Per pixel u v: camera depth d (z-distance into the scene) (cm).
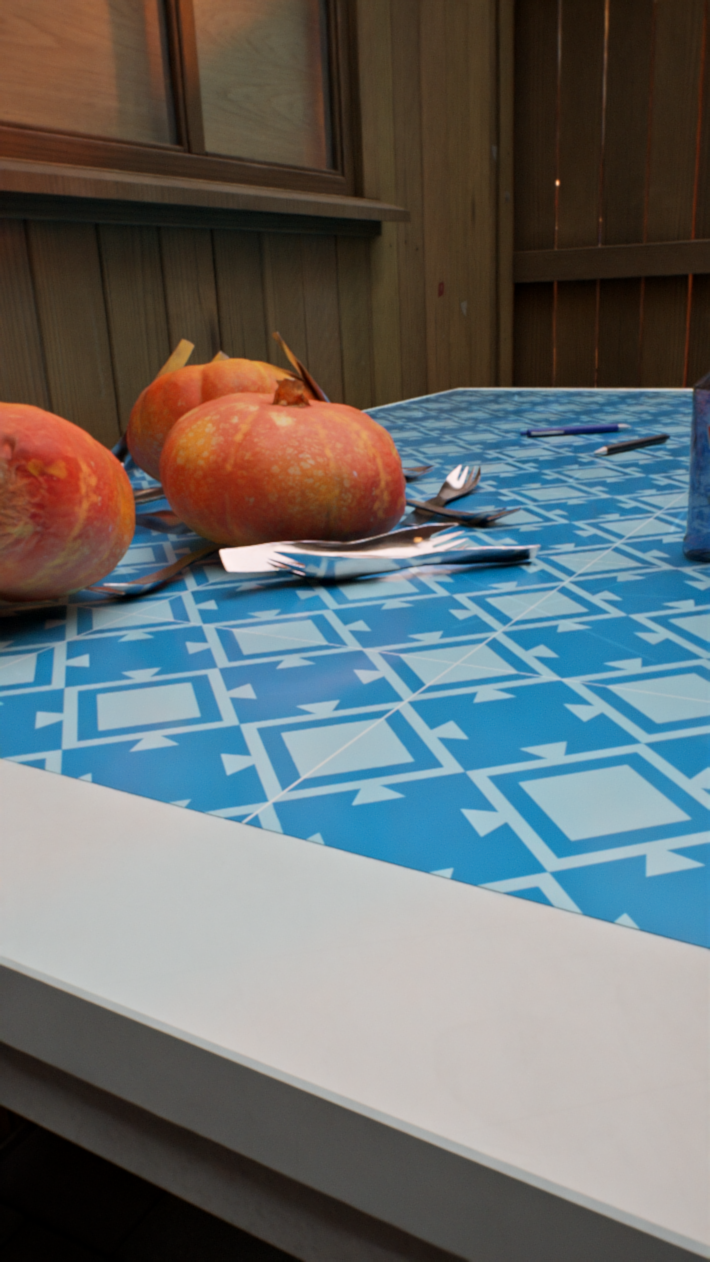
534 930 29.2
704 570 64.1
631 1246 20.3
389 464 68.6
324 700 46.5
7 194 109.9
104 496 55.2
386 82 182.1
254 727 43.9
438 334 213.3
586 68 224.9
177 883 32.5
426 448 119.4
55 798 38.6
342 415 69.5
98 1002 27.3
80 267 122.6
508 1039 25.1
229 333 149.8
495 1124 22.5
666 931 28.8
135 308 131.8
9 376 114.8
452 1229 22.8
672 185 223.8
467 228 220.2
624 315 236.9
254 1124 25.4
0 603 64.5
